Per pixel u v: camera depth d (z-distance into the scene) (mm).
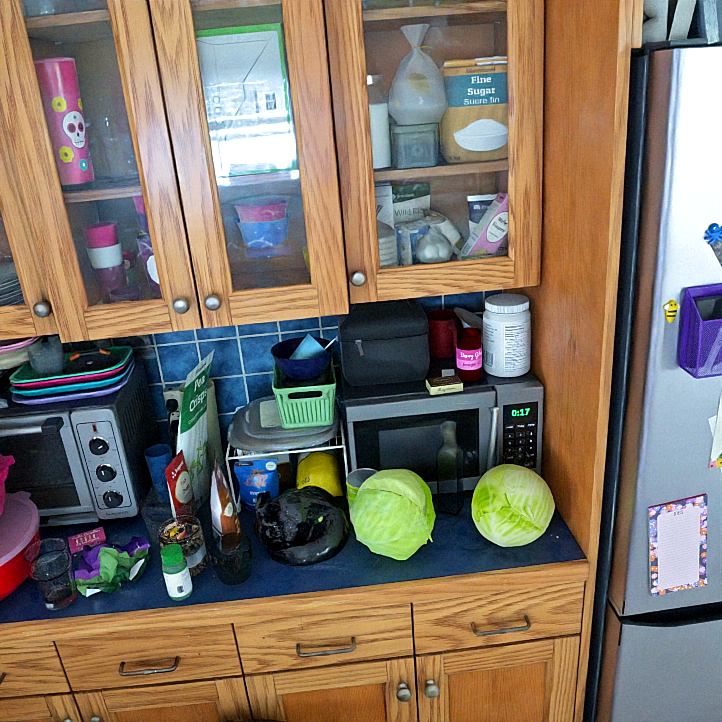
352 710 1372
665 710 1319
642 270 1008
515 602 1283
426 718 1385
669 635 1239
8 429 1336
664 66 877
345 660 1305
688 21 934
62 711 1304
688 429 1069
